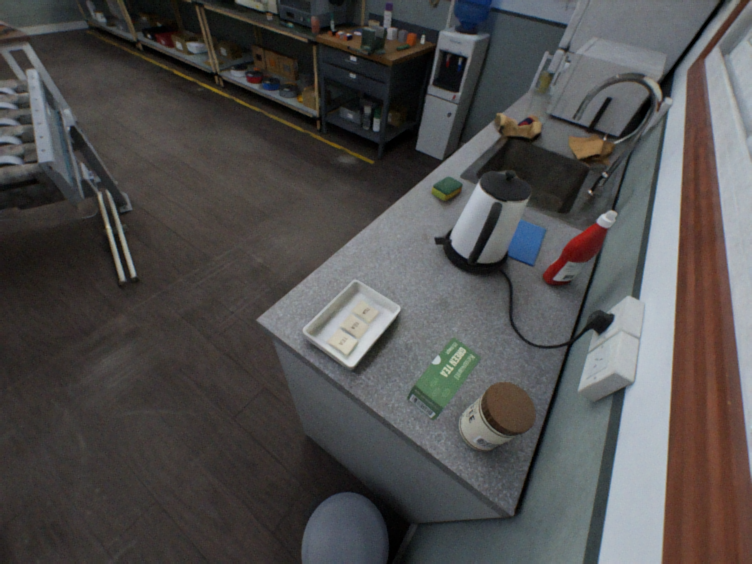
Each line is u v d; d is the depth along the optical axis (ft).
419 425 1.855
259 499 3.957
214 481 4.034
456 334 2.284
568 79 4.691
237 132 9.841
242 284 6.082
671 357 1.262
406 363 2.101
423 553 2.866
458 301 2.482
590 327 1.788
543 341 2.313
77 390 4.583
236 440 4.356
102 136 8.994
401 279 2.576
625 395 1.402
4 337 4.987
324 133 10.235
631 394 1.366
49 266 5.941
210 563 3.543
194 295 5.820
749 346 0.968
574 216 3.365
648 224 2.342
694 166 2.003
